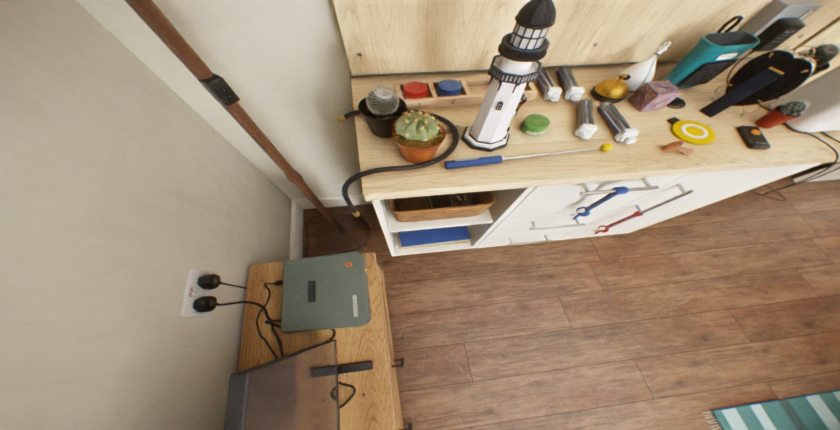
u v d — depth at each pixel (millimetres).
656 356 1222
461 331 1248
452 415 1098
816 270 1440
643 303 1332
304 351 532
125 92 579
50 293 403
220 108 792
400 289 1331
